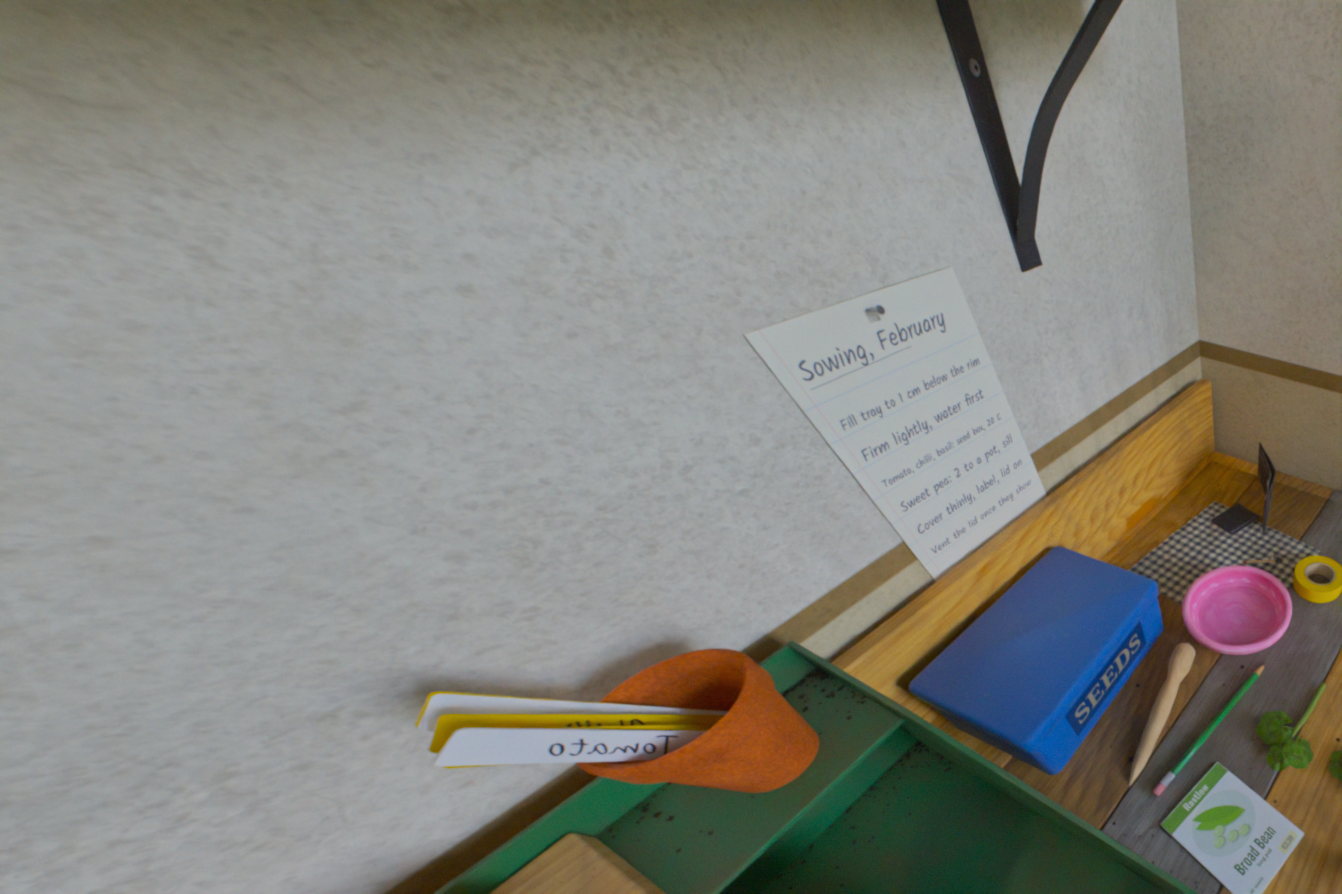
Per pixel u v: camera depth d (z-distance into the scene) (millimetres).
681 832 269
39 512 149
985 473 436
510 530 225
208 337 159
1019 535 467
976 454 421
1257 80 441
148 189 145
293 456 178
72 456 149
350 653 202
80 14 132
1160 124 465
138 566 163
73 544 154
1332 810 418
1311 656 519
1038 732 373
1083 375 499
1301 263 532
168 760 178
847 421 326
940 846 388
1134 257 499
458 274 192
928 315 346
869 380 328
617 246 222
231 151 153
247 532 176
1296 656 518
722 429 276
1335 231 497
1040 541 495
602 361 230
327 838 214
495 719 201
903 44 282
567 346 220
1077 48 275
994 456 438
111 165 141
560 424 227
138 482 158
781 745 271
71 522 152
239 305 161
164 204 148
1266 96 446
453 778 238
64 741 163
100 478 154
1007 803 410
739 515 297
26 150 133
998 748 437
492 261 197
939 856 383
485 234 194
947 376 374
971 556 444
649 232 228
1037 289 416
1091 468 534
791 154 259
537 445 223
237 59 149
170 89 143
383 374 186
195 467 165
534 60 189
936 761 431
